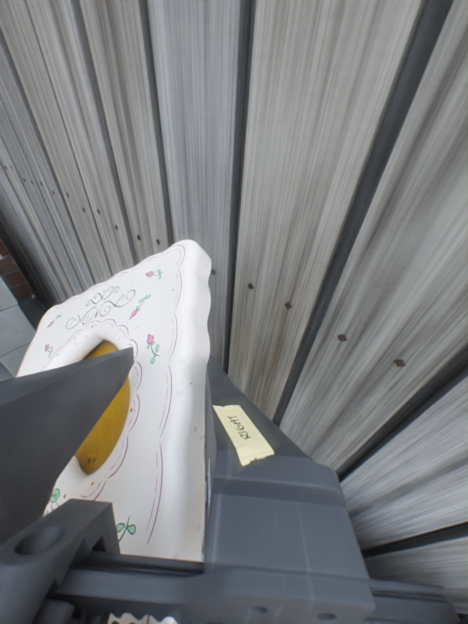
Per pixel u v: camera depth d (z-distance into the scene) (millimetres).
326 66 151
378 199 167
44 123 401
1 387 72
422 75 130
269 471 52
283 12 151
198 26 184
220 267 303
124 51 237
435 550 311
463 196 141
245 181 224
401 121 154
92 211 456
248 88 199
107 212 411
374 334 217
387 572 420
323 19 142
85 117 322
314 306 252
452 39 118
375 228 177
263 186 215
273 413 395
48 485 84
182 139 243
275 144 192
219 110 206
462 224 147
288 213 213
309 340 292
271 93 176
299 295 248
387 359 221
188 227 302
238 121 207
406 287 183
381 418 258
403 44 128
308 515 50
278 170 200
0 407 63
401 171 153
